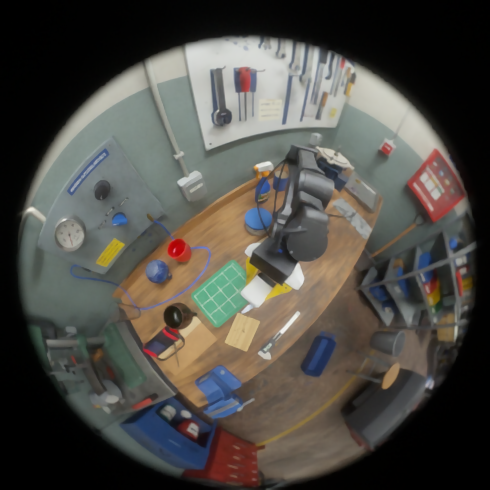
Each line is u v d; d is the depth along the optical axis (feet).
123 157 0.485
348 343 3.801
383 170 1.856
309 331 4.080
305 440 1.993
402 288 2.349
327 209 2.091
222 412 0.841
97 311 1.289
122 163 0.515
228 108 0.731
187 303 1.631
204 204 1.807
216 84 0.392
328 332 4.021
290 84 0.565
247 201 2.123
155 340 1.235
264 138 1.398
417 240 1.916
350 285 4.534
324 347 3.840
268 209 2.066
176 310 1.560
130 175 0.643
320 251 0.550
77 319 0.880
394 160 1.336
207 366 1.370
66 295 0.620
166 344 1.312
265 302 1.633
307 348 3.884
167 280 1.726
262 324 1.549
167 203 1.331
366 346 3.646
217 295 1.655
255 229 1.731
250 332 1.467
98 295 1.196
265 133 1.320
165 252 1.860
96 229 0.665
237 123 0.958
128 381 1.162
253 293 1.081
